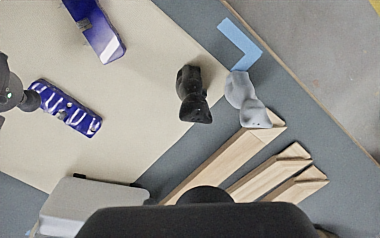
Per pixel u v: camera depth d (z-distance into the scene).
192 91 0.326
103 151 0.448
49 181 0.476
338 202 0.541
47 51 0.358
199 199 0.097
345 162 0.487
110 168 0.467
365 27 1.268
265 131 0.422
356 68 1.373
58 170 0.464
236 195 0.492
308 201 0.536
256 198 0.524
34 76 0.376
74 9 0.320
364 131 1.581
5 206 0.505
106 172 0.472
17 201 0.500
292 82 0.400
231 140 0.439
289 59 1.332
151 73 0.381
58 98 0.379
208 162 0.457
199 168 0.470
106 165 0.464
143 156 0.457
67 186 0.441
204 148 0.456
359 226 0.584
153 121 0.420
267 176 0.471
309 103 0.420
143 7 0.337
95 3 0.318
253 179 0.473
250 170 0.486
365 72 1.387
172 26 0.350
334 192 0.526
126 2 0.333
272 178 0.474
